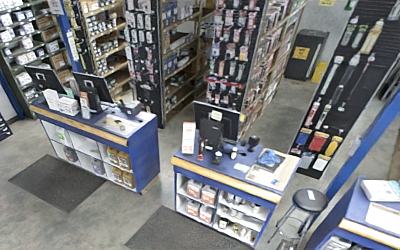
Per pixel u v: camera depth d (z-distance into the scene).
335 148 3.233
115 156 3.189
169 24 3.577
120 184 3.612
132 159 3.006
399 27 2.227
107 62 5.186
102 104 2.983
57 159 4.247
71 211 3.500
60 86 3.151
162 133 4.593
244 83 3.291
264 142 4.284
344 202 2.220
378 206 1.988
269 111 4.894
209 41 4.827
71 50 3.052
